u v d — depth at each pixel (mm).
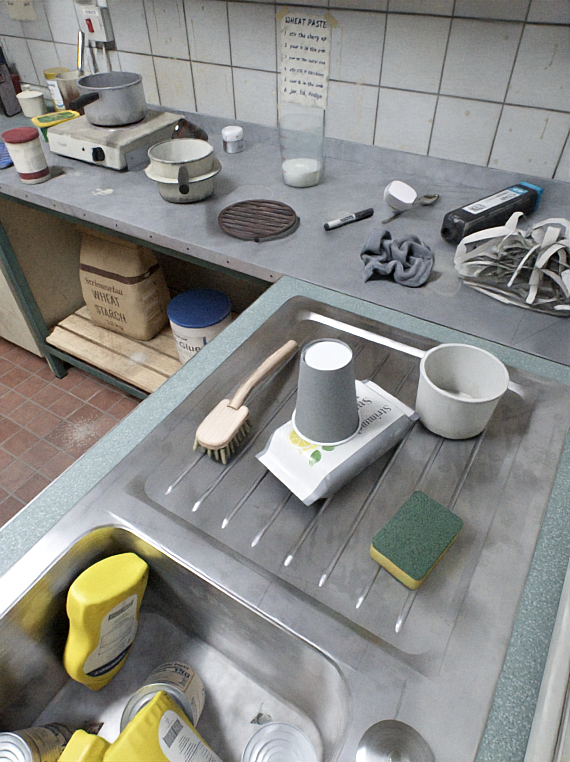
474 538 588
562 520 598
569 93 1065
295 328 879
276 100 1430
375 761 428
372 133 1341
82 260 1786
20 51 1854
